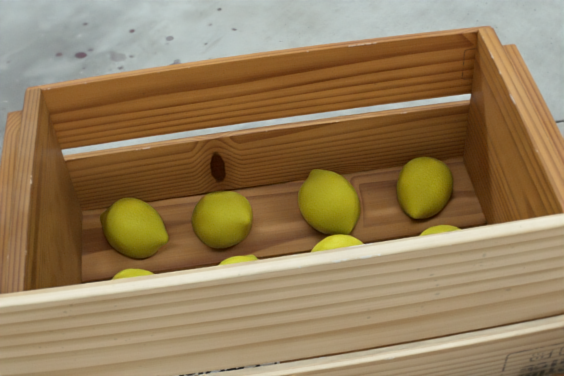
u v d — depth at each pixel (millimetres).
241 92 812
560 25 1677
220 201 832
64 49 1715
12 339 405
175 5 1789
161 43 1704
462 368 483
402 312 430
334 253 395
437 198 841
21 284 621
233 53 1666
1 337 403
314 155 887
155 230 836
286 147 873
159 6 1791
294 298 409
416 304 427
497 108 769
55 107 793
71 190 856
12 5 1843
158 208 901
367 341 446
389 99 844
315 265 392
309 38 1684
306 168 899
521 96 725
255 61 787
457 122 879
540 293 437
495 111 777
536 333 467
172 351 429
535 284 430
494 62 757
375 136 879
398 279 409
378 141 884
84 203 893
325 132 865
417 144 895
